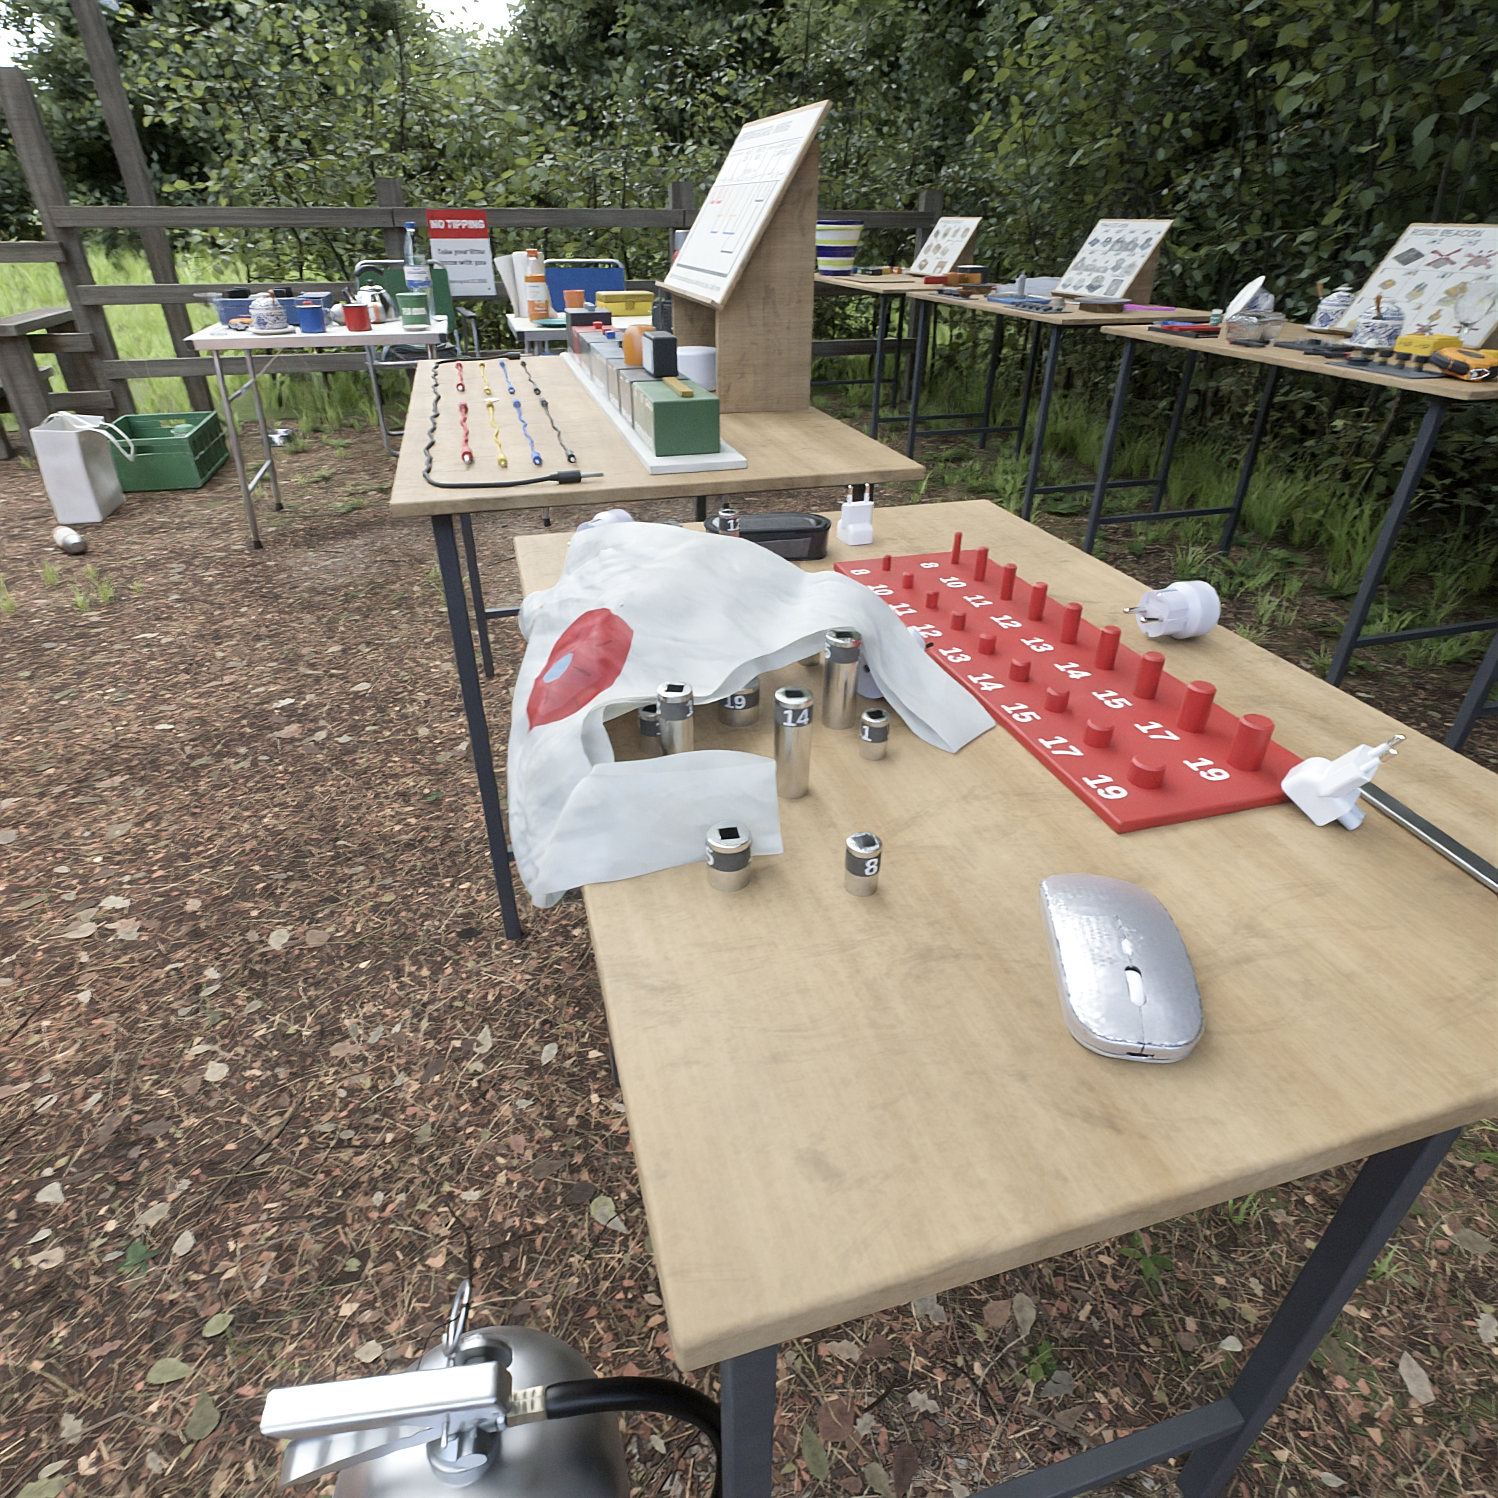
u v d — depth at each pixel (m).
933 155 12.480
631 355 1.401
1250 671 0.658
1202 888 0.445
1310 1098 0.339
